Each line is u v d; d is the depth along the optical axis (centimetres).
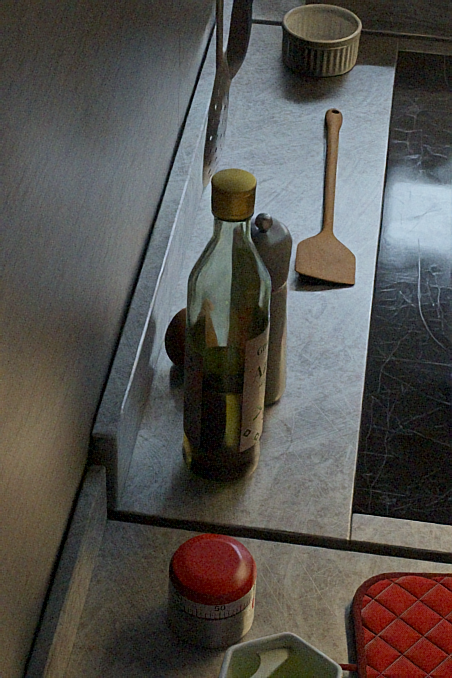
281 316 117.5
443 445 119.9
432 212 145.2
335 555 110.5
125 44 104.4
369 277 136.8
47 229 85.6
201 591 99.9
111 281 110.3
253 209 101.3
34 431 88.6
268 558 110.0
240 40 118.9
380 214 144.7
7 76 72.2
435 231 142.7
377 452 119.1
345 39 161.9
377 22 174.8
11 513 84.8
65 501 101.8
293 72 165.2
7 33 71.3
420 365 127.5
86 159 95.0
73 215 92.8
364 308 133.2
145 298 120.6
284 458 118.2
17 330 80.9
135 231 119.2
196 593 99.9
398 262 138.7
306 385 125.0
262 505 114.1
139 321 118.3
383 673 100.9
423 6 173.0
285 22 164.4
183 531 111.8
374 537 112.0
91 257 100.8
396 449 119.4
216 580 100.2
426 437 120.6
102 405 110.6
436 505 114.8
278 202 145.6
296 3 177.8
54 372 92.6
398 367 127.2
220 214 100.7
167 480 115.9
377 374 126.4
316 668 92.3
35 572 94.1
